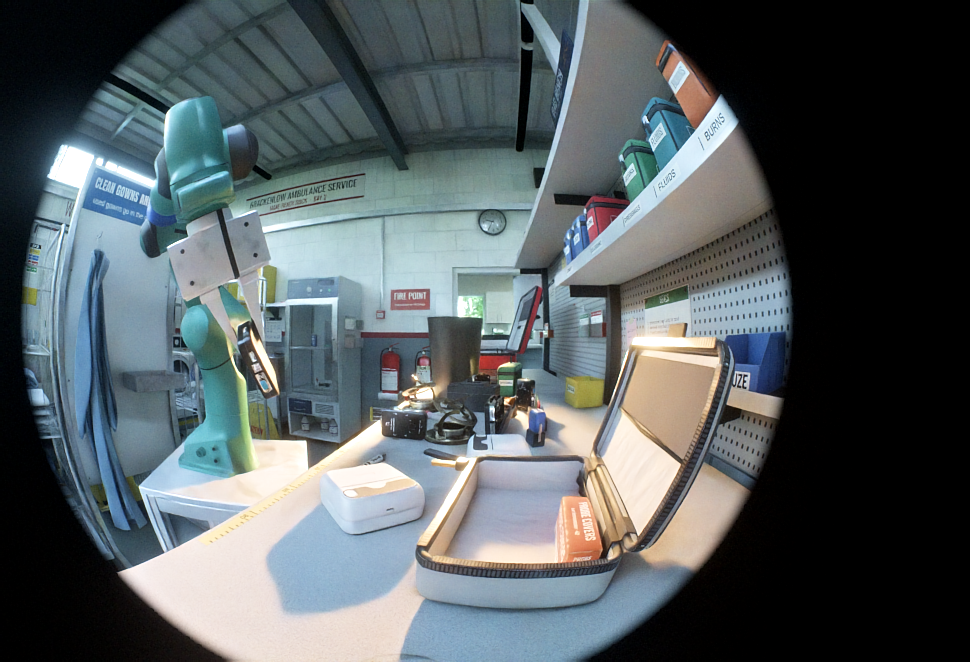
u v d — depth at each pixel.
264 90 2.273
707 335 0.389
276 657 0.087
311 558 0.237
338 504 0.304
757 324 0.225
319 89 2.357
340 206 3.689
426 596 0.175
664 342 0.226
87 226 0.725
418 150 3.536
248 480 0.576
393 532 0.304
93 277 0.745
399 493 0.326
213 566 0.179
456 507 0.279
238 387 0.643
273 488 0.561
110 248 0.891
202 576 0.156
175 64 1.390
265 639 0.105
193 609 0.104
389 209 3.485
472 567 0.166
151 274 1.172
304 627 0.133
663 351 0.244
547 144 3.168
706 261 0.381
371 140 3.415
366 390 3.476
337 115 2.912
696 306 0.432
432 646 0.123
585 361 1.256
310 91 2.382
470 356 1.162
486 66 1.996
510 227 3.214
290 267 3.798
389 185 3.558
